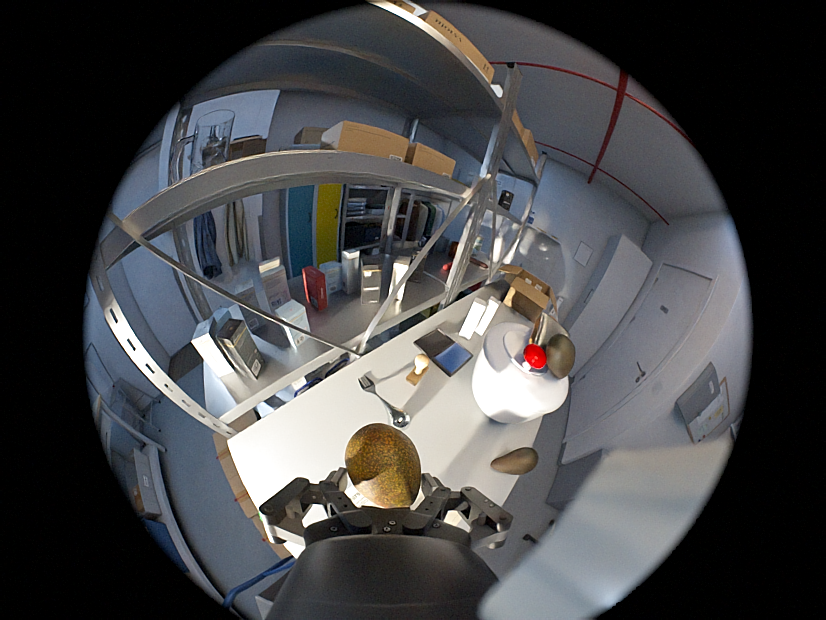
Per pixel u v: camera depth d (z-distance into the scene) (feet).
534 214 5.923
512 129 0.818
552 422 4.381
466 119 0.974
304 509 0.195
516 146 1.285
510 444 1.116
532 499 2.503
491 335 1.170
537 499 2.476
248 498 0.910
